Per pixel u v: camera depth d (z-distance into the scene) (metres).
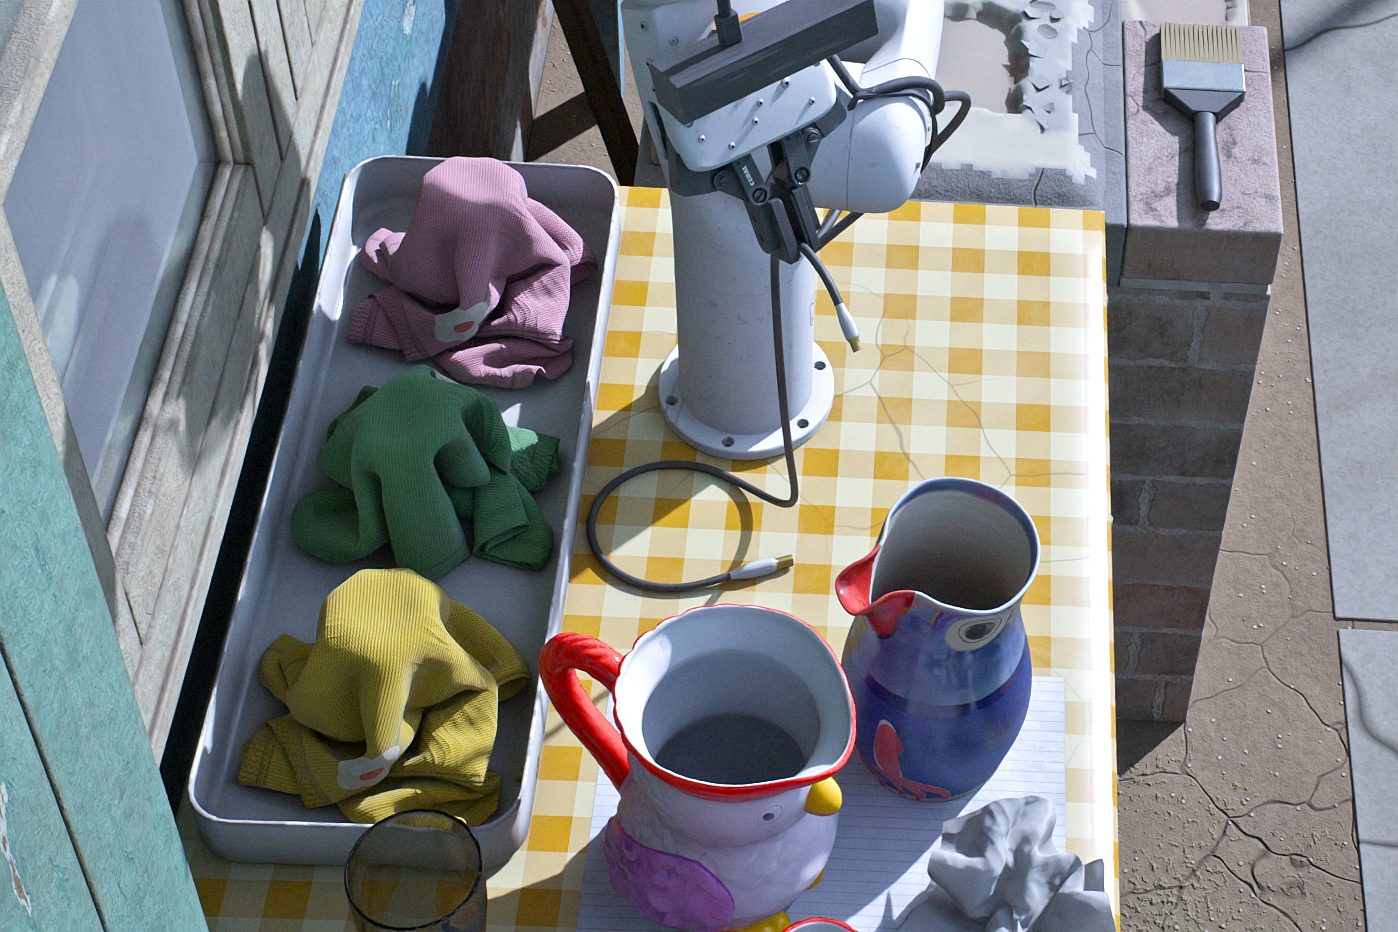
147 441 1.547
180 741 1.714
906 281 1.964
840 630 1.750
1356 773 2.571
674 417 1.852
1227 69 2.188
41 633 1.138
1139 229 2.084
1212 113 2.153
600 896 1.611
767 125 1.460
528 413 1.857
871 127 1.637
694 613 1.521
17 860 1.108
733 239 1.699
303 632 1.725
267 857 1.605
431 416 1.712
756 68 1.387
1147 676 2.544
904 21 1.680
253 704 1.687
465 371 1.859
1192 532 2.374
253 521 1.869
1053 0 2.234
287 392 1.950
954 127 1.914
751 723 1.603
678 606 1.756
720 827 1.479
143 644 1.529
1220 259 2.108
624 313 1.928
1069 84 2.162
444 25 2.513
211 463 1.647
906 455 1.852
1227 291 2.135
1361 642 2.675
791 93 1.462
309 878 1.611
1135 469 2.309
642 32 1.425
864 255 1.980
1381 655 2.666
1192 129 2.158
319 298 1.861
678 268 1.757
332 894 1.604
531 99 3.101
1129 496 2.337
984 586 1.644
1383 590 2.720
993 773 1.677
